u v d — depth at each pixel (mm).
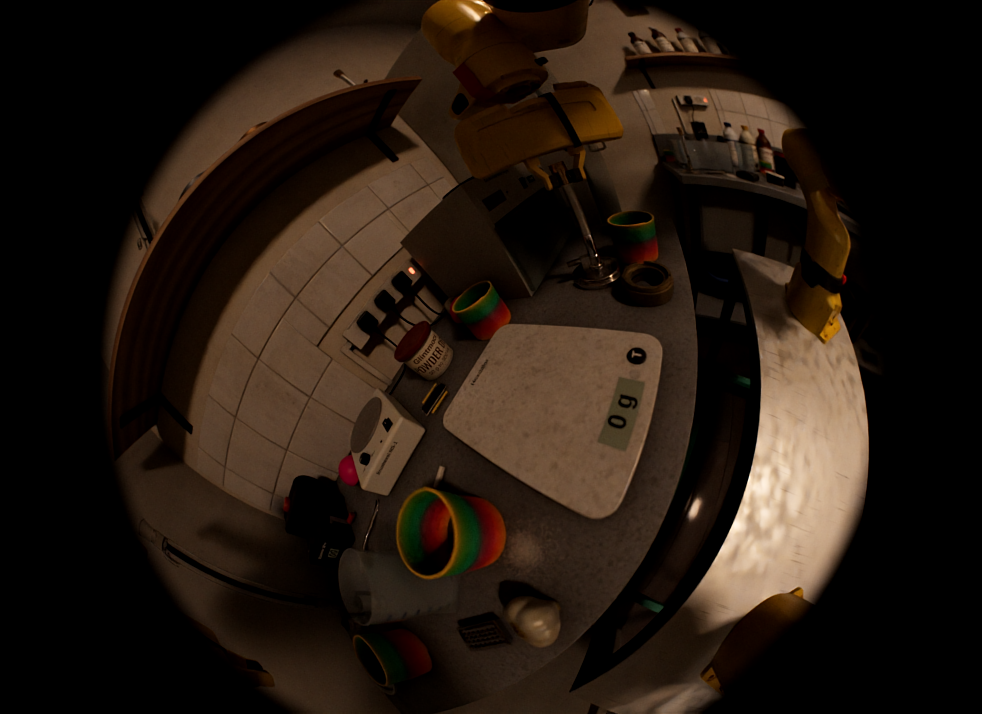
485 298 274
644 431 118
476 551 109
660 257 208
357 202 293
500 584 113
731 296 302
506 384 222
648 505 98
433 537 152
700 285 681
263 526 166
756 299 152
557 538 121
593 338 190
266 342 233
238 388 186
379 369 440
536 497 152
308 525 204
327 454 356
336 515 245
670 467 103
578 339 200
